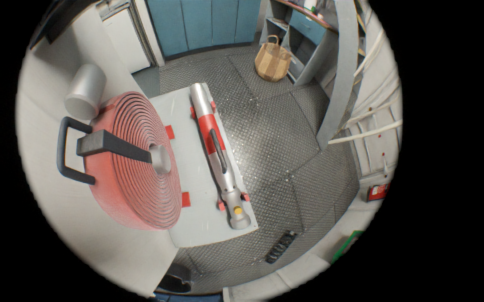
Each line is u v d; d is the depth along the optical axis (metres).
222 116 1.026
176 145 0.400
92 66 0.096
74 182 0.076
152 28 0.918
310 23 0.576
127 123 0.158
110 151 0.100
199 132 0.420
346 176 0.594
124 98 0.165
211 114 0.384
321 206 0.536
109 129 0.111
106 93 0.233
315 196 0.609
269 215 0.615
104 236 0.064
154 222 0.114
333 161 0.726
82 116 0.095
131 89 0.392
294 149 0.851
